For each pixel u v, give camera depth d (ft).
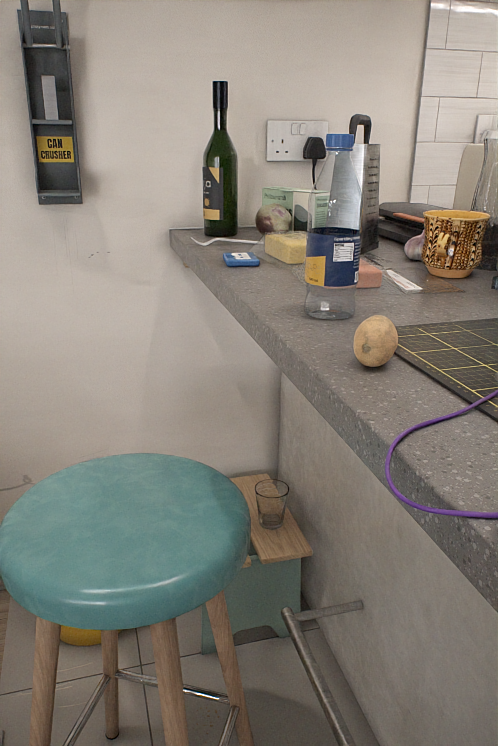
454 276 3.100
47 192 4.031
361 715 4.121
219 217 4.165
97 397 4.863
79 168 4.210
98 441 5.002
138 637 4.732
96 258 4.476
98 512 2.631
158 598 2.213
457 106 4.774
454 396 1.713
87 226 4.379
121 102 4.151
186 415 5.134
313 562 4.847
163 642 2.448
